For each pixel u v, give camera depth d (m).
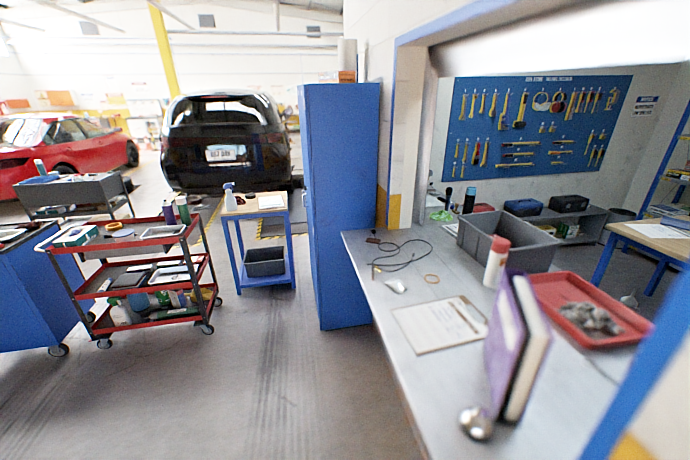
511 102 2.868
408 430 1.664
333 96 1.621
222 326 2.421
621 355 0.947
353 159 1.792
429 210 2.093
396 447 1.586
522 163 3.183
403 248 1.601
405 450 1.572
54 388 1.933
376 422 1.706
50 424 1.722
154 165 7.799
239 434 1.657
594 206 3.482
